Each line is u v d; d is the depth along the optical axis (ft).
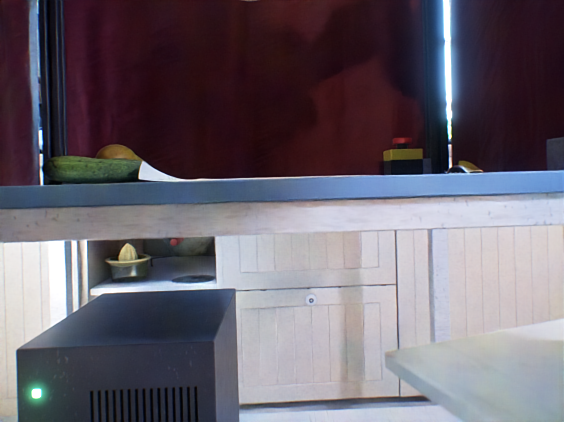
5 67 3.009
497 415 0.769
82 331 2.272
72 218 1.596
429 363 0.988
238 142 3.568
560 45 2.176
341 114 3.639
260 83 3.614
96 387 2.063
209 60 3.596
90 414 2.061
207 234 1.612
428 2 3.464
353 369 4.380
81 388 2.060
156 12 3.573
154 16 3.577
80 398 2.060
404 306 4.403
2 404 4.230
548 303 4.474
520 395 0.835
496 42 2.759
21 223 1.590
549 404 0.800
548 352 1.029
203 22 3.590
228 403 2.534
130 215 1.603
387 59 3.625
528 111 2.443
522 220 1.650
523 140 2.489
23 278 4.244
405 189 1.603
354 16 3.658
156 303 2.756
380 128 3.646
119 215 1.602
